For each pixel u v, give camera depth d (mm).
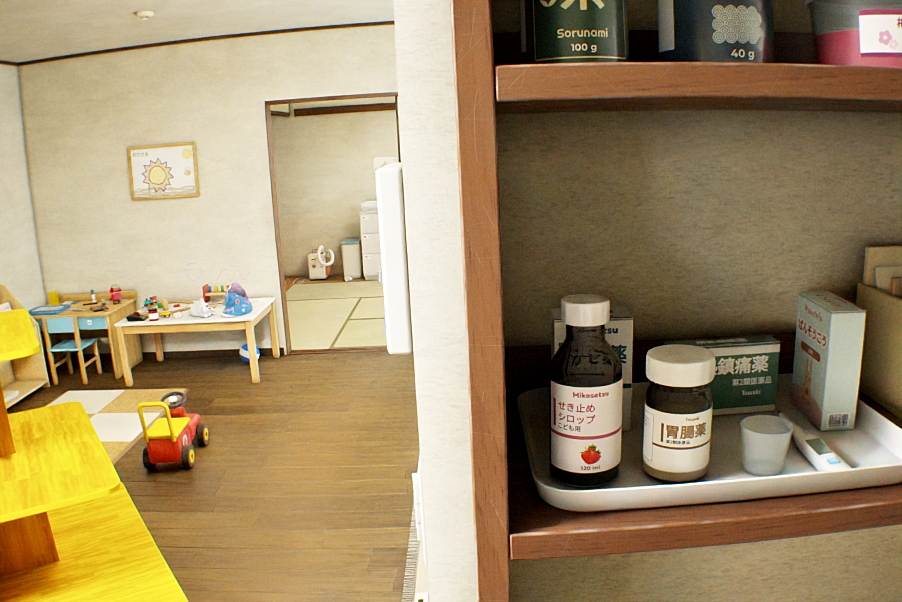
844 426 550
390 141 8330
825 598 750
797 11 606
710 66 379
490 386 424
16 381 4912
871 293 614
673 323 676
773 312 673
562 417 484
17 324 1882
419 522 781
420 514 775
